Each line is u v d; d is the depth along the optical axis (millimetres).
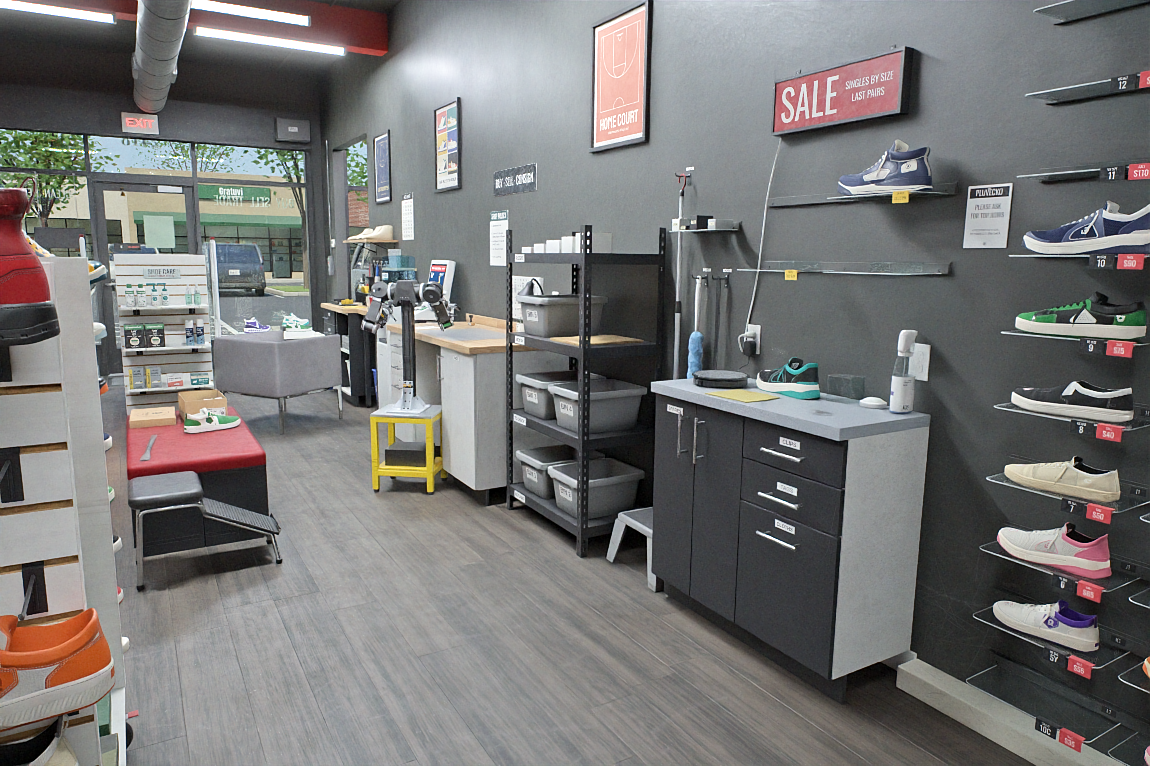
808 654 2390
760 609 2564
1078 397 1900
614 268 3918
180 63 8495
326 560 3462
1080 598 2062
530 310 3870
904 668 2454
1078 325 1883
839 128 2639
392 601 3058
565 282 4367
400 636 2778
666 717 2304
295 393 5931
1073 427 1873
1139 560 1933
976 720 2244
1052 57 2027
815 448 2305
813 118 2682
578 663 2606
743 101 3032
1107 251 1820
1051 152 2046
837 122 2590
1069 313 1903
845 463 2225
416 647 2701
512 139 4823
